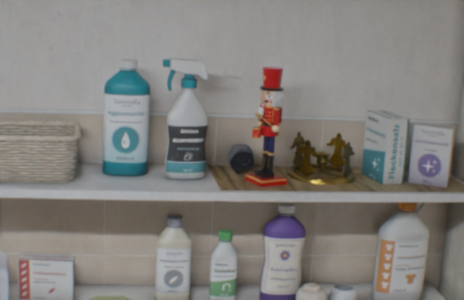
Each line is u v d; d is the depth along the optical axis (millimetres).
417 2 1949
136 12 1855
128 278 1989
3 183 1692
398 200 1791
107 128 1789
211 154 1953
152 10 1860
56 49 1845
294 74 1942
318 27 1926
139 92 1774
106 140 1796
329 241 2047
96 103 1886
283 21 1911
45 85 1859
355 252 2065
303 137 1978
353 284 2071
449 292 2048
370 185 1842
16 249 1931
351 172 1906
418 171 1869
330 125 1982
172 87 1905
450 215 2062
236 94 1932
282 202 1910
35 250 1939
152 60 1885
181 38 1884
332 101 1970
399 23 1954
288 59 1932
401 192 1801
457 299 1998
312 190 1775
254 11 1896
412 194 1793
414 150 1865
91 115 1890
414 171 1873
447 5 1962
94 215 1942
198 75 1779
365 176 1921
